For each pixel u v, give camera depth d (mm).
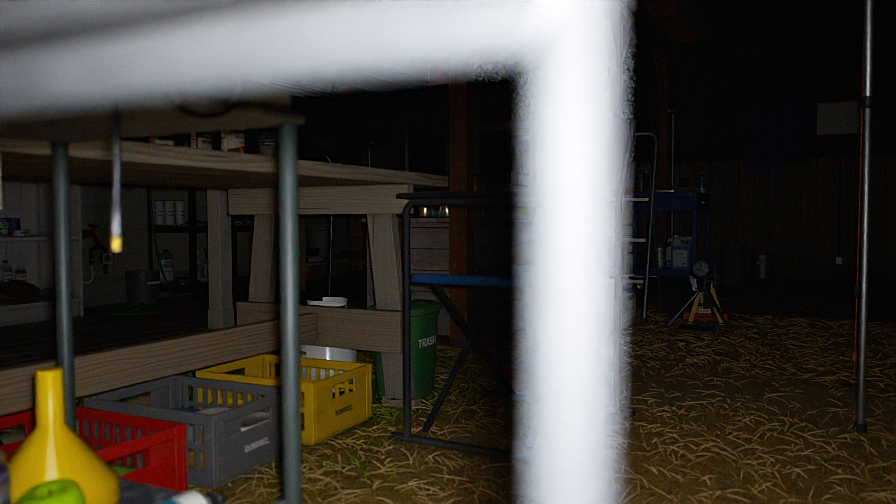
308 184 2279
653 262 6222
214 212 3981
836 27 7327
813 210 7357
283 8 192
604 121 153
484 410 2295
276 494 1628
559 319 153
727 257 6543
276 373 2800
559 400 154
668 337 3687
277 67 185
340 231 7732
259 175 1804
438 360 3120
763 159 7258
